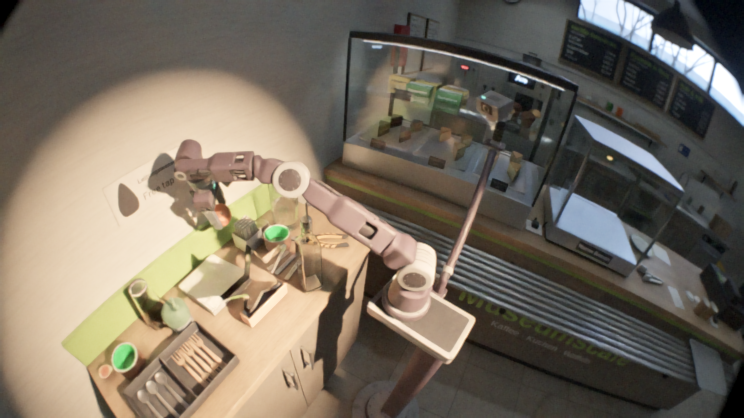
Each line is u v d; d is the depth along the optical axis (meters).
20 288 0.322
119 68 0.414
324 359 1.133
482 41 2.516
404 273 0.606
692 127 1.462
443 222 1.245
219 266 0.829
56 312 0.426
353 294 1.136
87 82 0.360
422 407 1.349
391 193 1.280
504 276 1.062
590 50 1.882
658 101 1.650
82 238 0.475
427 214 1.262
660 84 1.537
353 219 0.566
